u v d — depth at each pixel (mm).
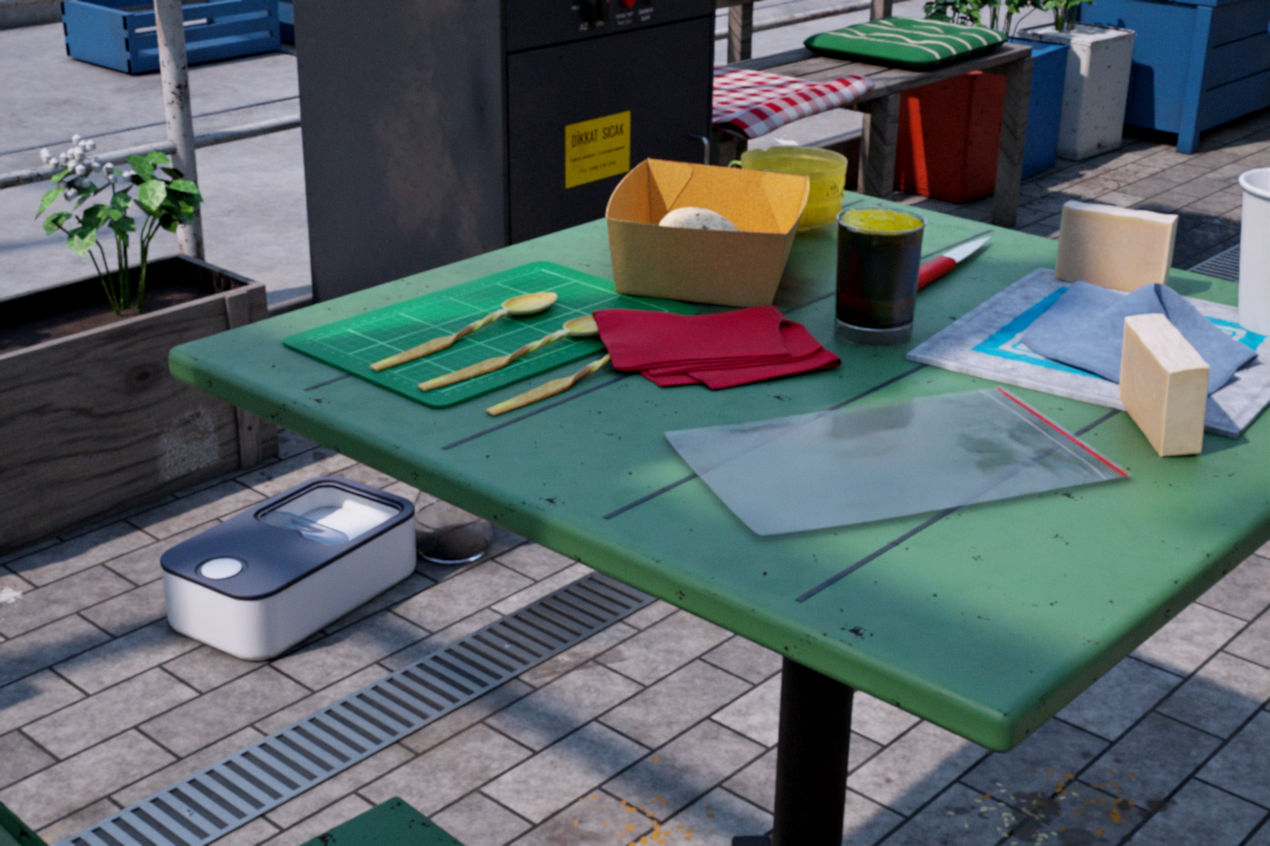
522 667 2191
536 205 2624
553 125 2602
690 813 1918
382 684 2150
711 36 2827
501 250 1435
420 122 2646
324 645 2243
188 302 2591
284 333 1244
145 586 2382
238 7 5741
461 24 2516
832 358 1189
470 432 1083
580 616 2314
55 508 2500
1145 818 1921
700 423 1102
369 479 2714
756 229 1447
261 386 1152
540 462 1043
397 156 2708
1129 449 1073
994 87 4167
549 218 2654
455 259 2685
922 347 1223
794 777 1367
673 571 921
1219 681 2191
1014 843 1874
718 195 1449
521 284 1346
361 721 2072
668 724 2082
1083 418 1118
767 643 884
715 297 1308
